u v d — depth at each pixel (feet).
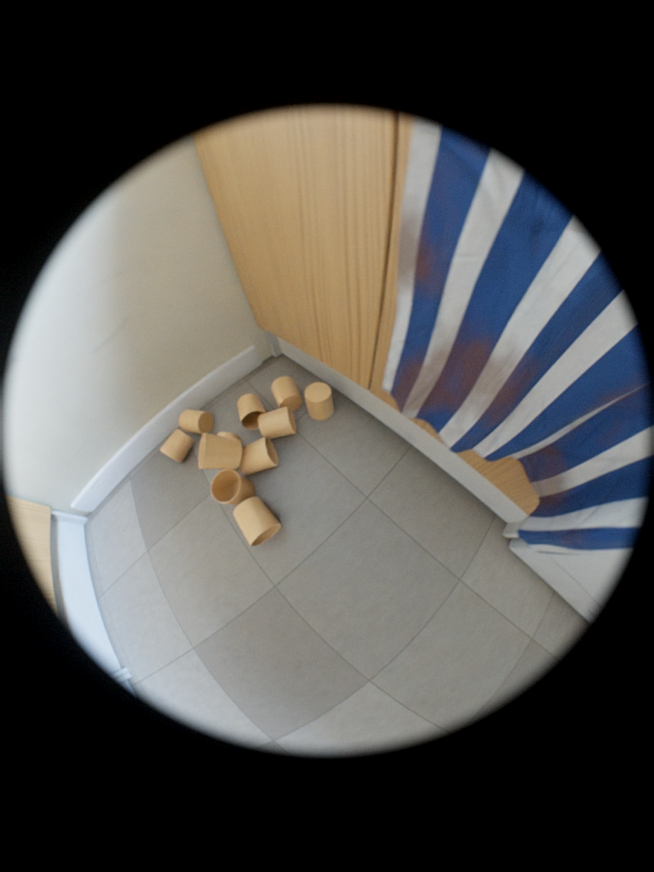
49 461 0.789
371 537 1.182
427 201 0.222
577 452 0.309
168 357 1.385
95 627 0.595
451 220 0.216
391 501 1.299
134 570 1.037
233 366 1.967
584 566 0.410
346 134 0.208
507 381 0.317
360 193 0.368
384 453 1.503
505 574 0.880
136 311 0.948
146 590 0.957
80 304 0.592
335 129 0.201
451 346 0.416
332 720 0.485
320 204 0.473
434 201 0.214
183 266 0.995
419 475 1.377
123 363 1.084
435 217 0.240
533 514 0.450
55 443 0.809
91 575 0.930
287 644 0.822
